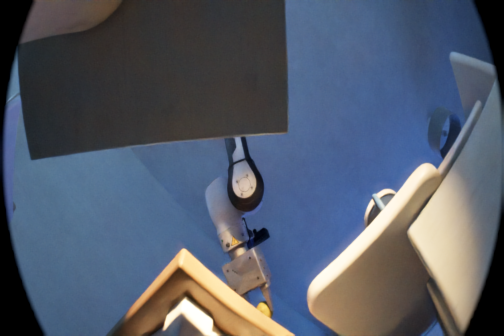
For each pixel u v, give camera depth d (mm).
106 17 150
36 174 912
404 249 264
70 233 993
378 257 265
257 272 631
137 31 159
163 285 236
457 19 1484
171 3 154
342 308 294
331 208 2123
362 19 1600
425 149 1949
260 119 183
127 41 160
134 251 1376
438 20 1526
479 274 121
